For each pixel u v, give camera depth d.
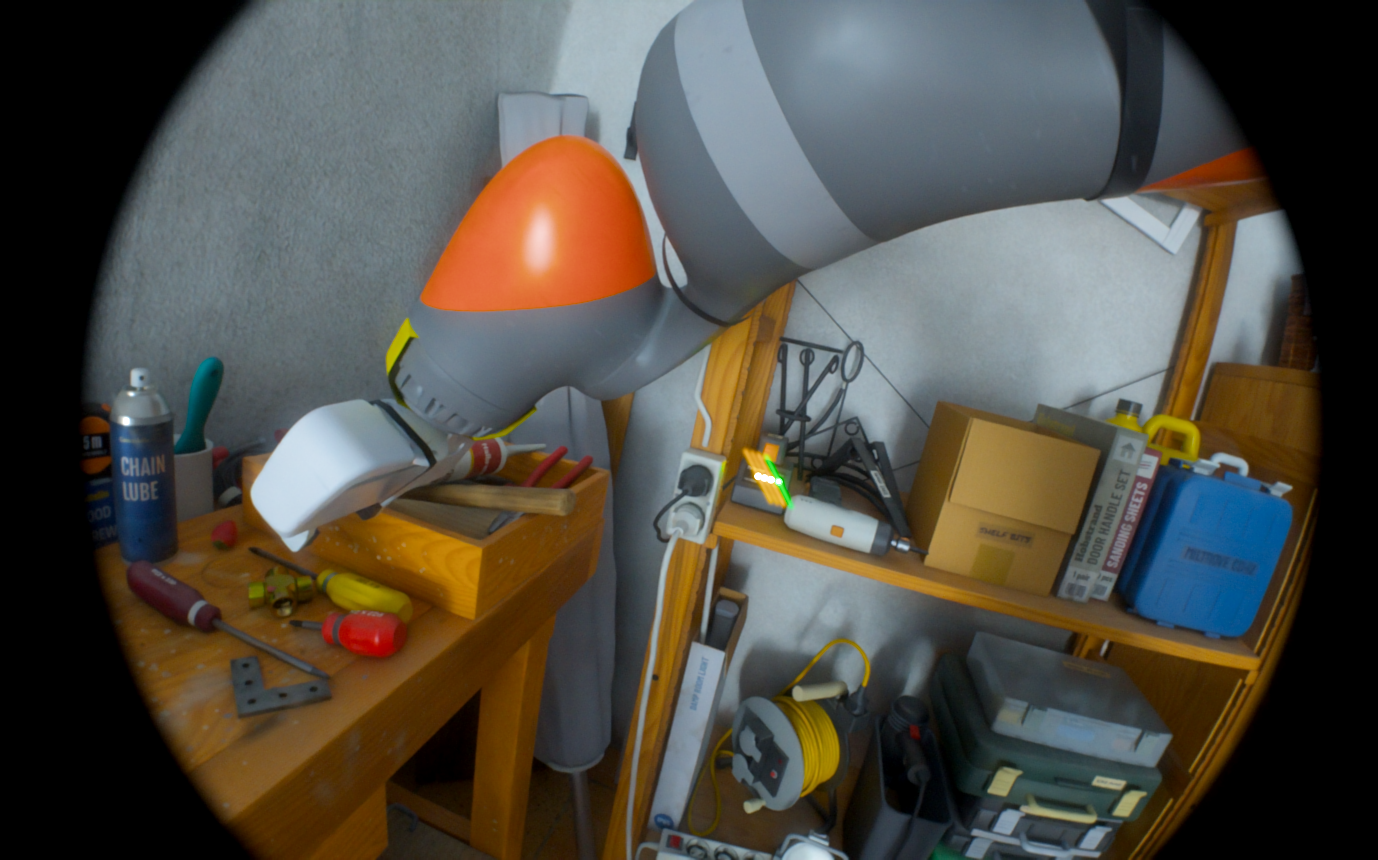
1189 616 0.636
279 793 0.265
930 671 1.210
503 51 0.993
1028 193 0.199
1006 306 1.059
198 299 0.577
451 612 0.469
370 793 0.354
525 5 1.006
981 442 0.673
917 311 1.100
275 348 0.706
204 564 0.431
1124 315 1.009
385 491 0.386
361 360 0.875
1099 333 1.025
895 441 1.150
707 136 0.200
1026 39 0.163
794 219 0.212
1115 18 0.156
